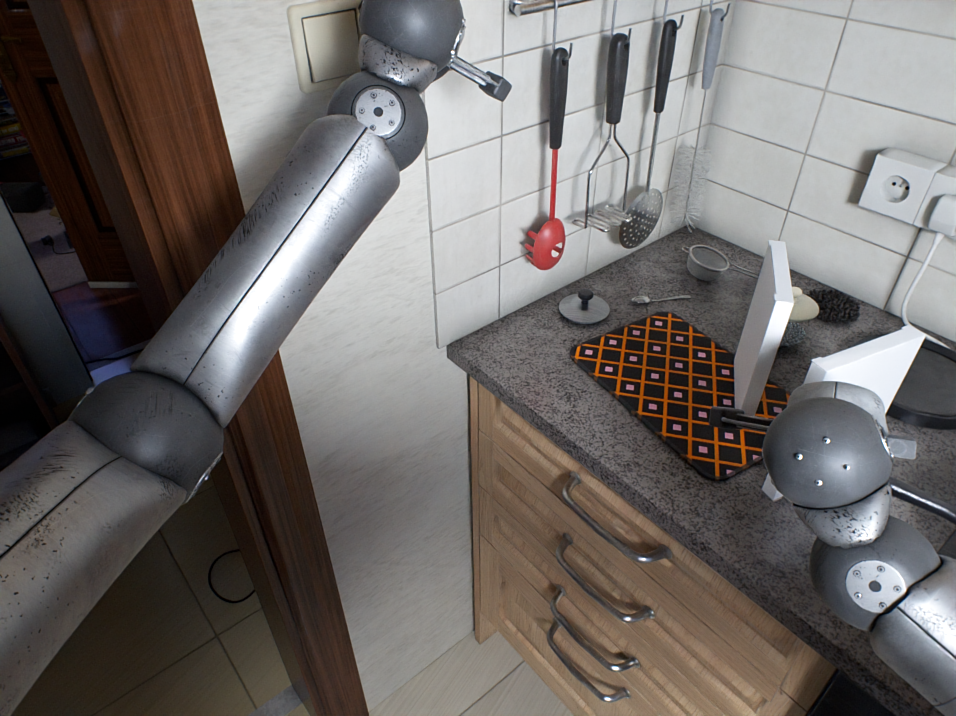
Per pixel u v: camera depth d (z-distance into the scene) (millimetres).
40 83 2303
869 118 991
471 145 868
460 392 1125
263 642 1605
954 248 974
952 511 657
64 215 2608
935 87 912
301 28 656
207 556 1792
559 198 1032
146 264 728
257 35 642
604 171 1071
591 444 868
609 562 997
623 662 1038
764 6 1043
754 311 887
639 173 1134
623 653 1079
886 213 984
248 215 468
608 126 1023
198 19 603
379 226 847
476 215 936
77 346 2503
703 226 1298
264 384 838
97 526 351
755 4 1052
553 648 1165
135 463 422
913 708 615
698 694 942
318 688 1277
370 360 952
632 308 1103
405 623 1391
